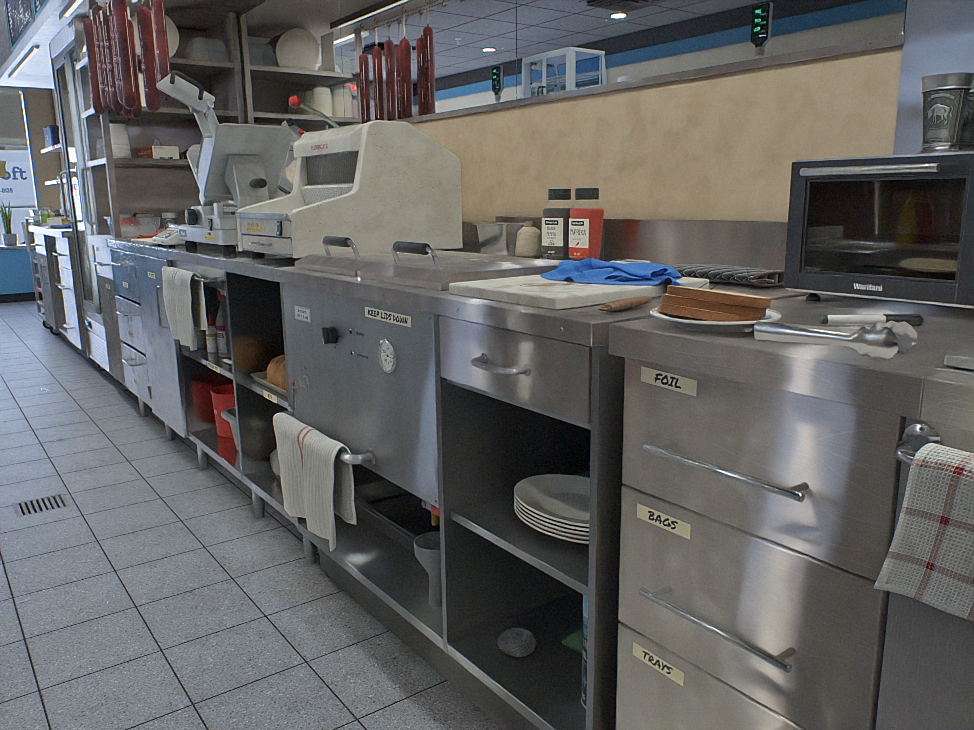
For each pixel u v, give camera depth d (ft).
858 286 4.048
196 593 7.303
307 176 8.544
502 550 5.570
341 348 6.134
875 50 4.963
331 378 6.364
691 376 3.461
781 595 3.235
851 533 2.945
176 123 14.642
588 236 6.749
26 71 19.063
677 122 6.283
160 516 9.094
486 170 8.399
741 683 3.468
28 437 12.215
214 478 10.312
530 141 7.758
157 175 14.594
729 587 3.450
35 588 7.436
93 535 8.600
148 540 8.455
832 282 4.160
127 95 10.503
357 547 6.903
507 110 7.980
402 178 7.644
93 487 10.043
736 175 5.909
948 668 2.719
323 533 6.383
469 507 5.279
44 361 18.026
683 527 3.618
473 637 5.470
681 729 3.808
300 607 7.029
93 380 16.049
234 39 13.408
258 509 8.960
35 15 14.637
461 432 5.181
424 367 5.147
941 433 2.631
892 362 2.790
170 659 6.258
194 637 6.568
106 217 13.048
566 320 3.874
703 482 3.488
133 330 12.055
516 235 7.714
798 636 3.196
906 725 2.872
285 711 5.605
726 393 3.321
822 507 3.028
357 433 6.108
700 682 3.665
